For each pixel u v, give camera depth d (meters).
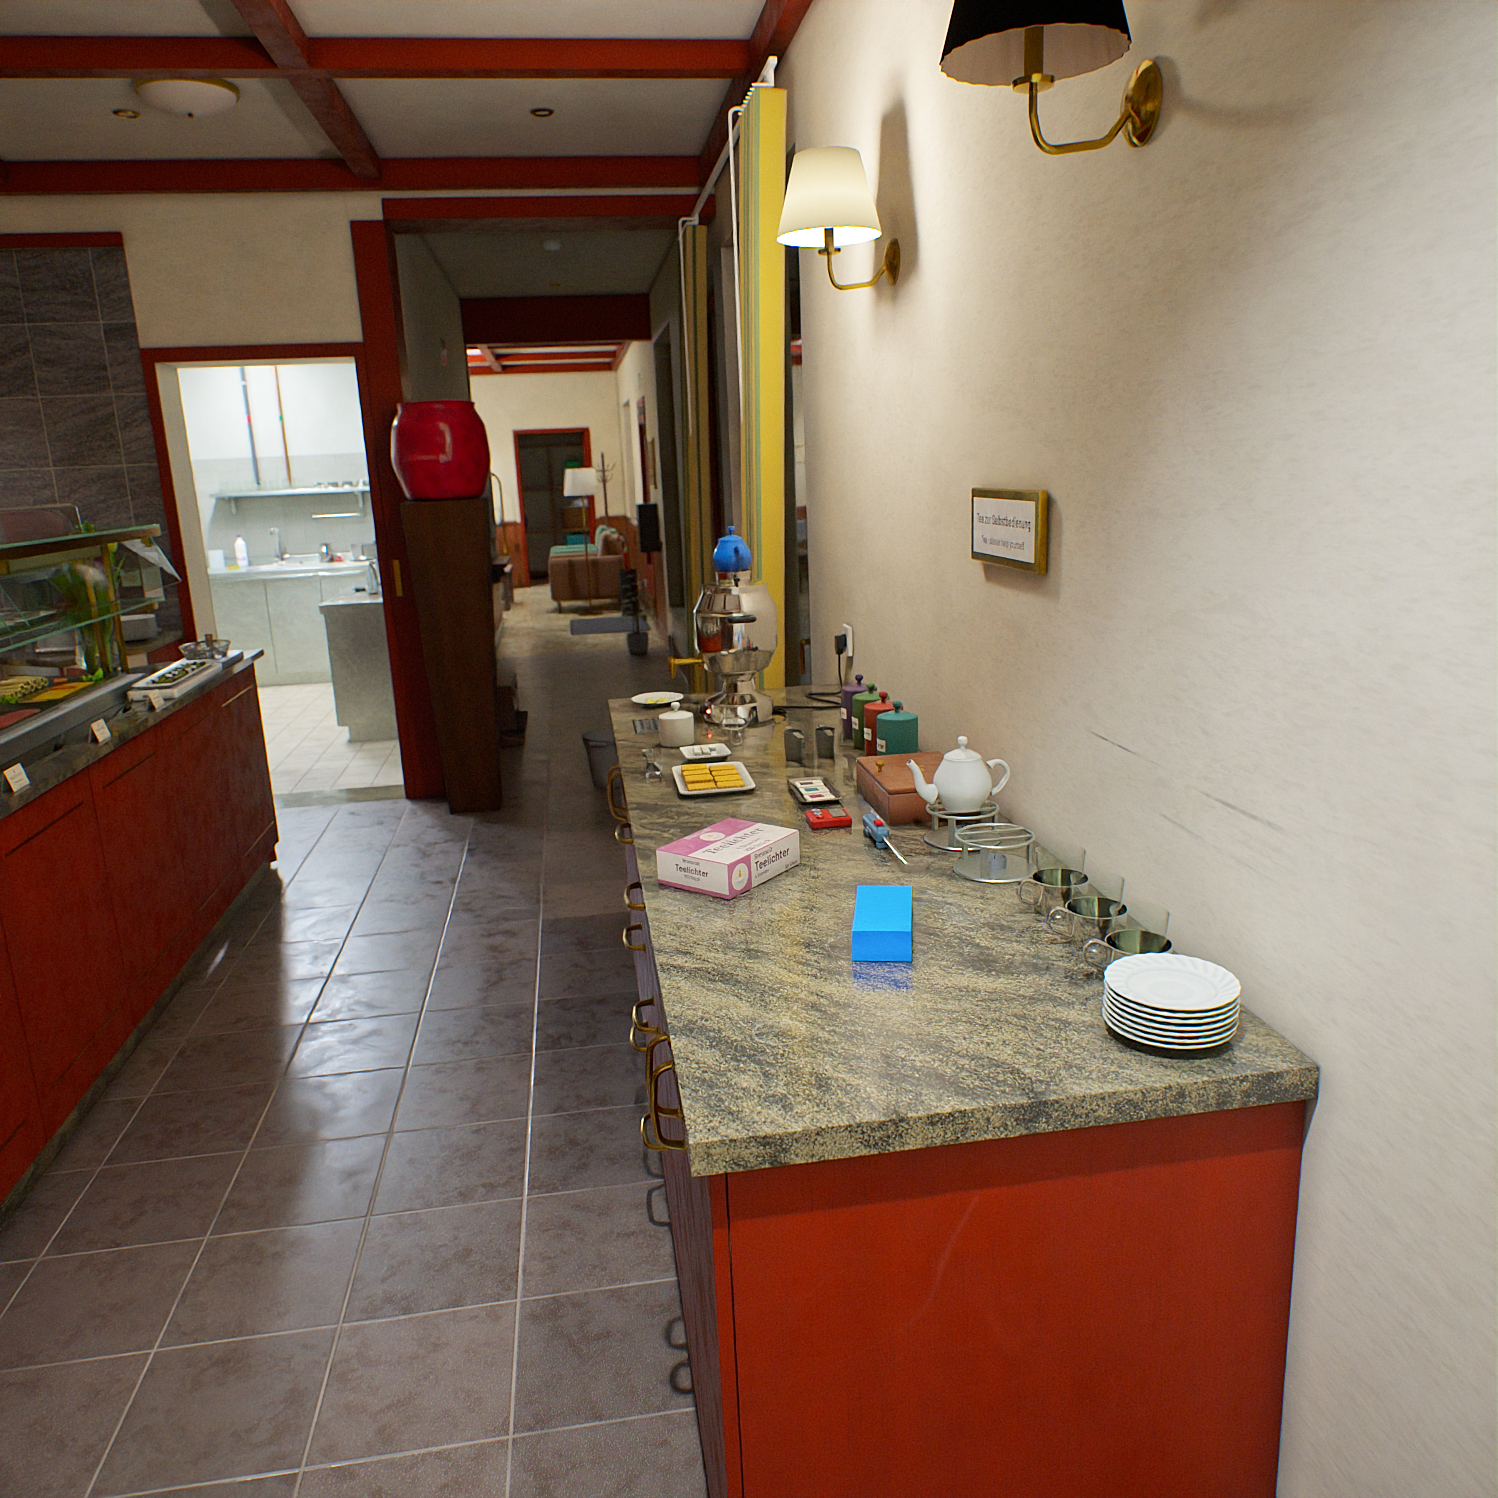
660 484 9.831
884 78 2.640
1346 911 1.235
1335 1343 1.313
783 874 1.970
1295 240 1.233
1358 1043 1.232
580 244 7.291
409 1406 2.024
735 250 3.663
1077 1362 1.366
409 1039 3.341
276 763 6.679
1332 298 1.182
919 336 2.531
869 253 2.875
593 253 7.618
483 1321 2.219
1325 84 1.168
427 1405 2.025
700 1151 1.208
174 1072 3.212
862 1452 1.349
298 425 9.344
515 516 15.801
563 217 5.328
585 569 12.884
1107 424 1.690
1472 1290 1.093
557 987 3.634
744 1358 1.296
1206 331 1.415
